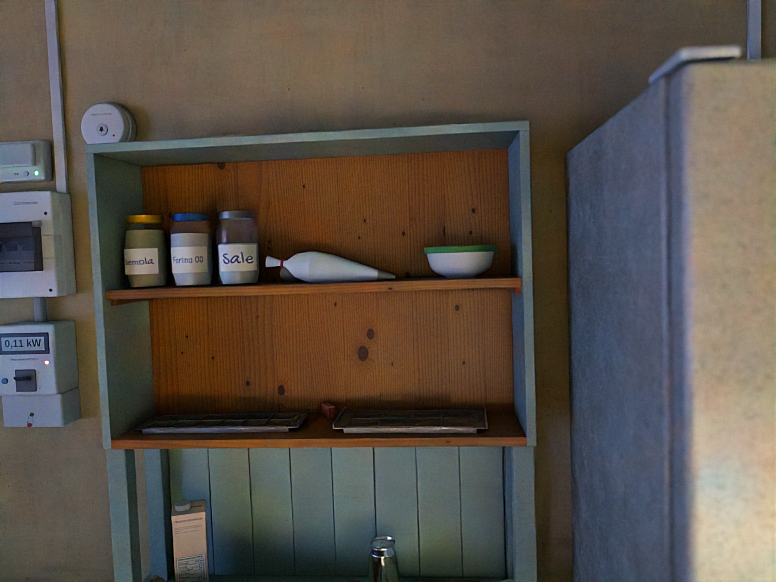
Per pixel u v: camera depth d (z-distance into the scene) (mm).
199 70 1382
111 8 1391
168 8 1380
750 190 617
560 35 1309
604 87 1308
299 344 1385
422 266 1350
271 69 1367
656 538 741
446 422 1258
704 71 615
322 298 1374
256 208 1376
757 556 637
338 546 1399
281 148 1227
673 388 672
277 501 1406
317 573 1407
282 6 1357
